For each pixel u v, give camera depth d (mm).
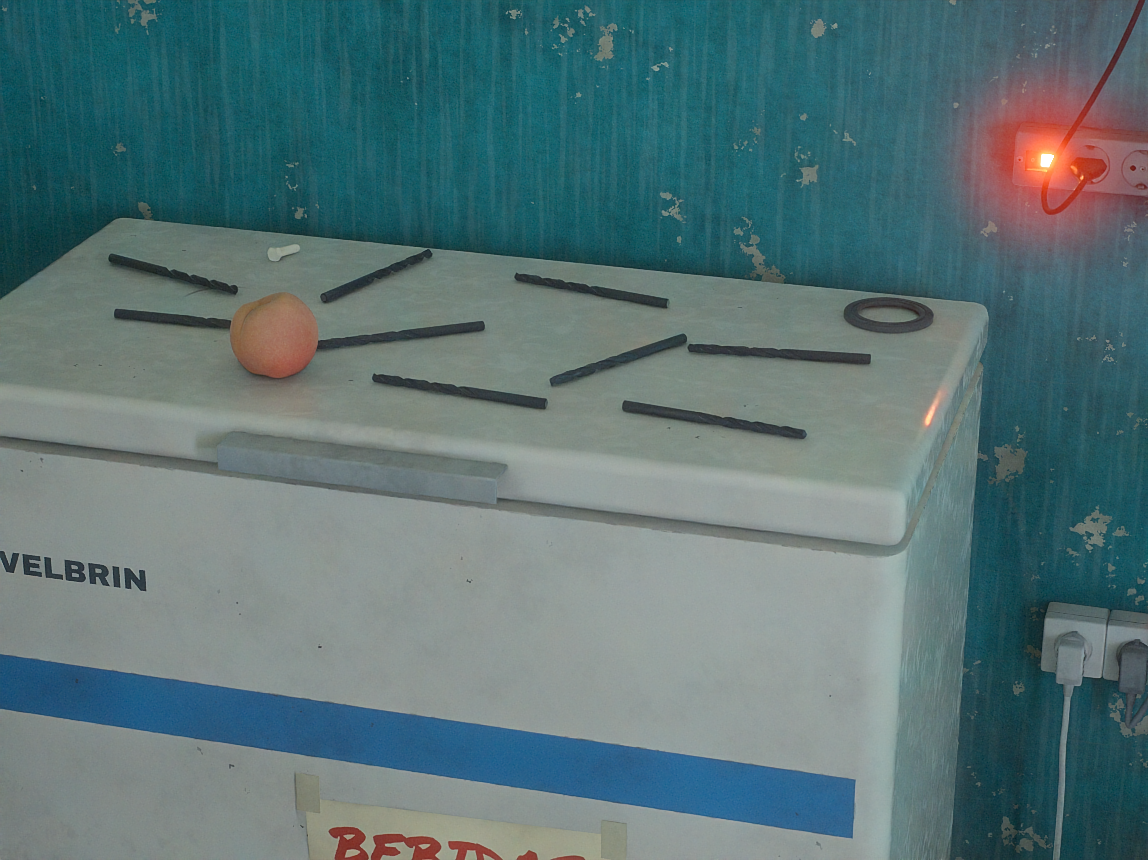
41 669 2602
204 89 2965
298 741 2548
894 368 2549
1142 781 2954
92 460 2498
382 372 2532
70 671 2593
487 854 2534
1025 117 2719
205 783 2597
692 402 2467
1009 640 2936
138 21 2957
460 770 2509
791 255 2844
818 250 2833
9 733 2642
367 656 2492
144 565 2525
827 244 2828
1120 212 2728
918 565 2411
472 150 2902
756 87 2787
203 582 2513
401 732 2512
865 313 2688
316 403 2460
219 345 2596
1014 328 2804
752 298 2727
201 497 2479
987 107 2726
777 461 2342
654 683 2417
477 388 2470
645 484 2342
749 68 2781
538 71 2847
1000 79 2712
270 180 2983
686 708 2417
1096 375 2798
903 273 2816
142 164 3020
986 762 2999
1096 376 2798
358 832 2567
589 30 2815
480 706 2478
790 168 2809
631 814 2475
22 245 3103
